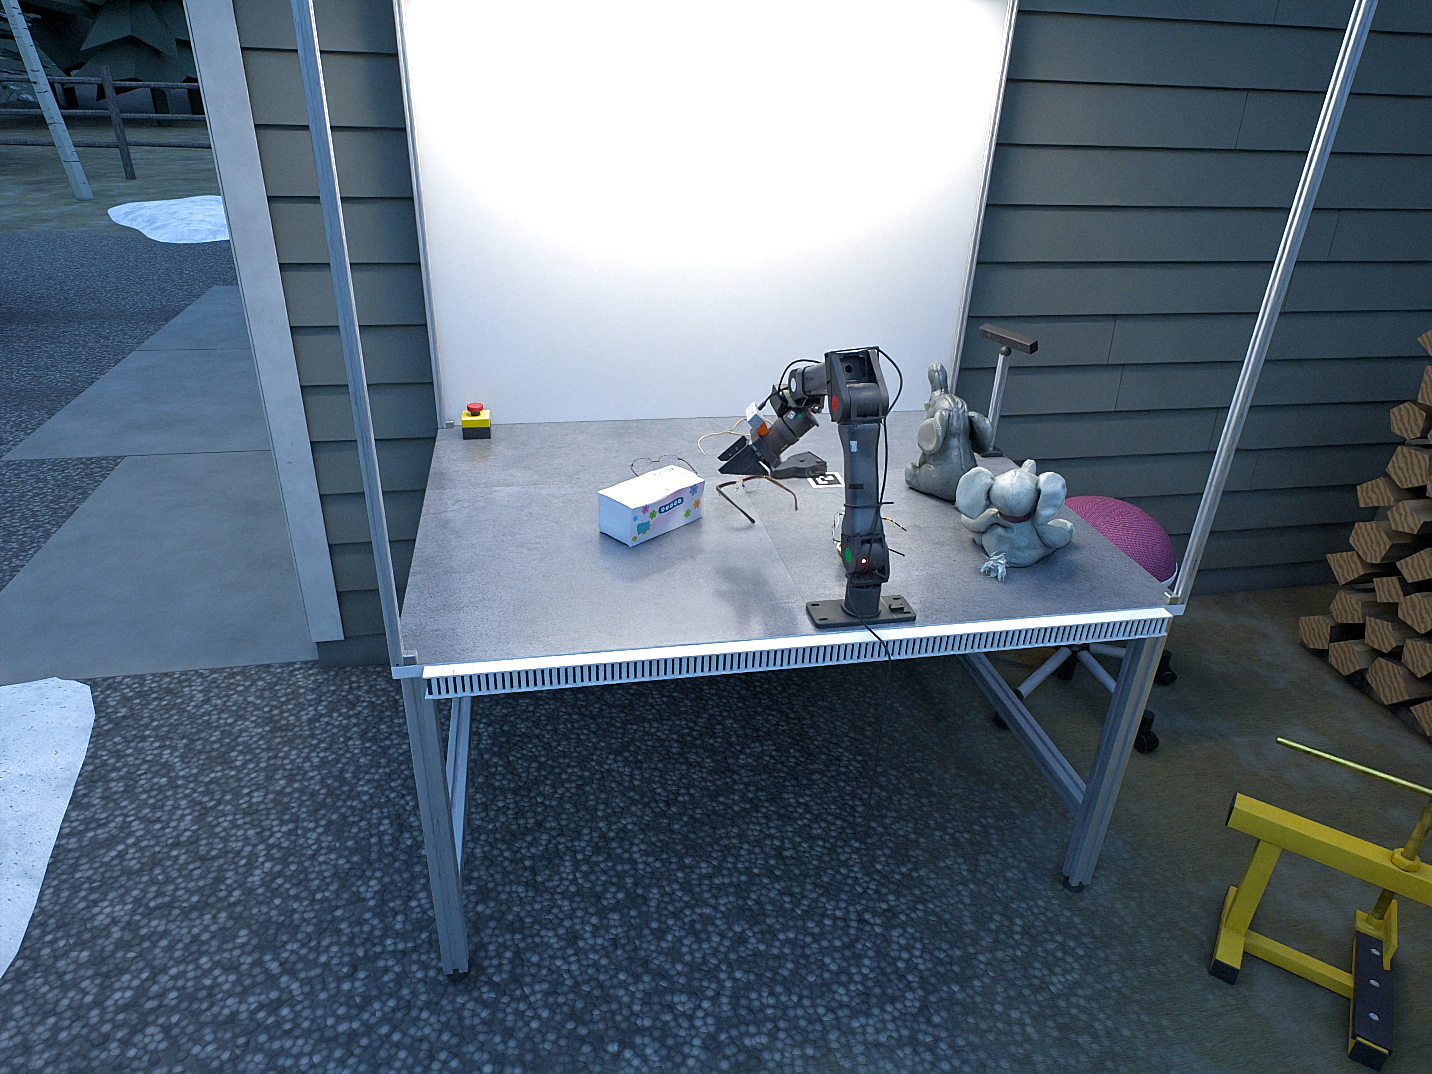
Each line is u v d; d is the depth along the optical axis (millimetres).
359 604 2644
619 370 2415
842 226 2356
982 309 2613
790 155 2251
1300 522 3230
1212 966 1888
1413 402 2585
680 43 2093
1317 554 3319
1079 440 2887
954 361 2569
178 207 9336
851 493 1571
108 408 4534
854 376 1599
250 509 3613
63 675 2634
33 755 2285
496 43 2024
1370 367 2994
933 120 2279
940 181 2352
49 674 2636
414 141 2062
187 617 2922
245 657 2744
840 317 2467
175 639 2813
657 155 2193
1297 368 2937
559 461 2212
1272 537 3245
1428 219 2785
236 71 1992
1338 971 1875
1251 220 2666
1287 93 2515
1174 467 3015
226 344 5563
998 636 1628
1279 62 2465
